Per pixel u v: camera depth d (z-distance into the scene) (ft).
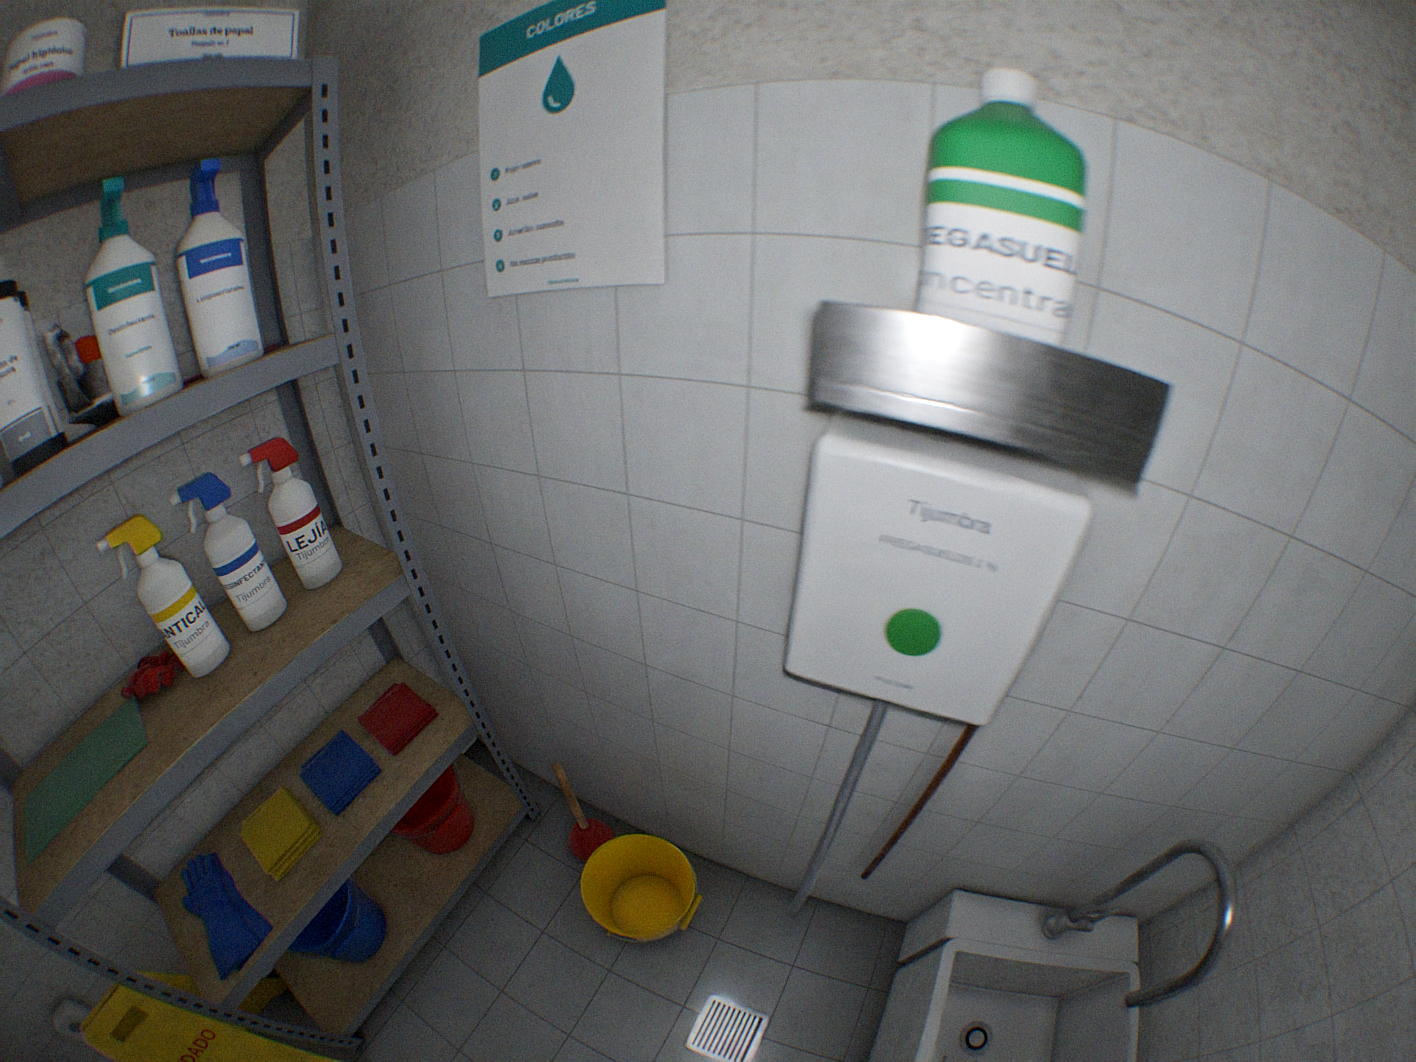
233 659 1.612
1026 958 1.990
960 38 0.636
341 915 2.530
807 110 0.915
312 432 2.399
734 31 0.821
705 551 1.895
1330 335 0.508
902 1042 1.885
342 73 1.180
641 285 1.409
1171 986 0.919
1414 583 0.511
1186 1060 0.883
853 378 0.797
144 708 1.230
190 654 1.402
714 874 3.615
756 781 2.660
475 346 1.824
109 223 0.502
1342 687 0.820
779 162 1.035
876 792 2.277
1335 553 0.725
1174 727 1.329
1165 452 0.969
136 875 1.189
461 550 2.701
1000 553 1.028
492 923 3.042
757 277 1.258
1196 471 0.937
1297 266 0.491
